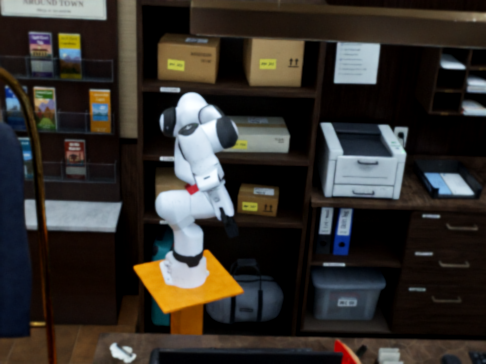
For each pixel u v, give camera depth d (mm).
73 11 3402
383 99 3678
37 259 3690
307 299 4014
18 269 2454
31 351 3657
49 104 3581
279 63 3193
